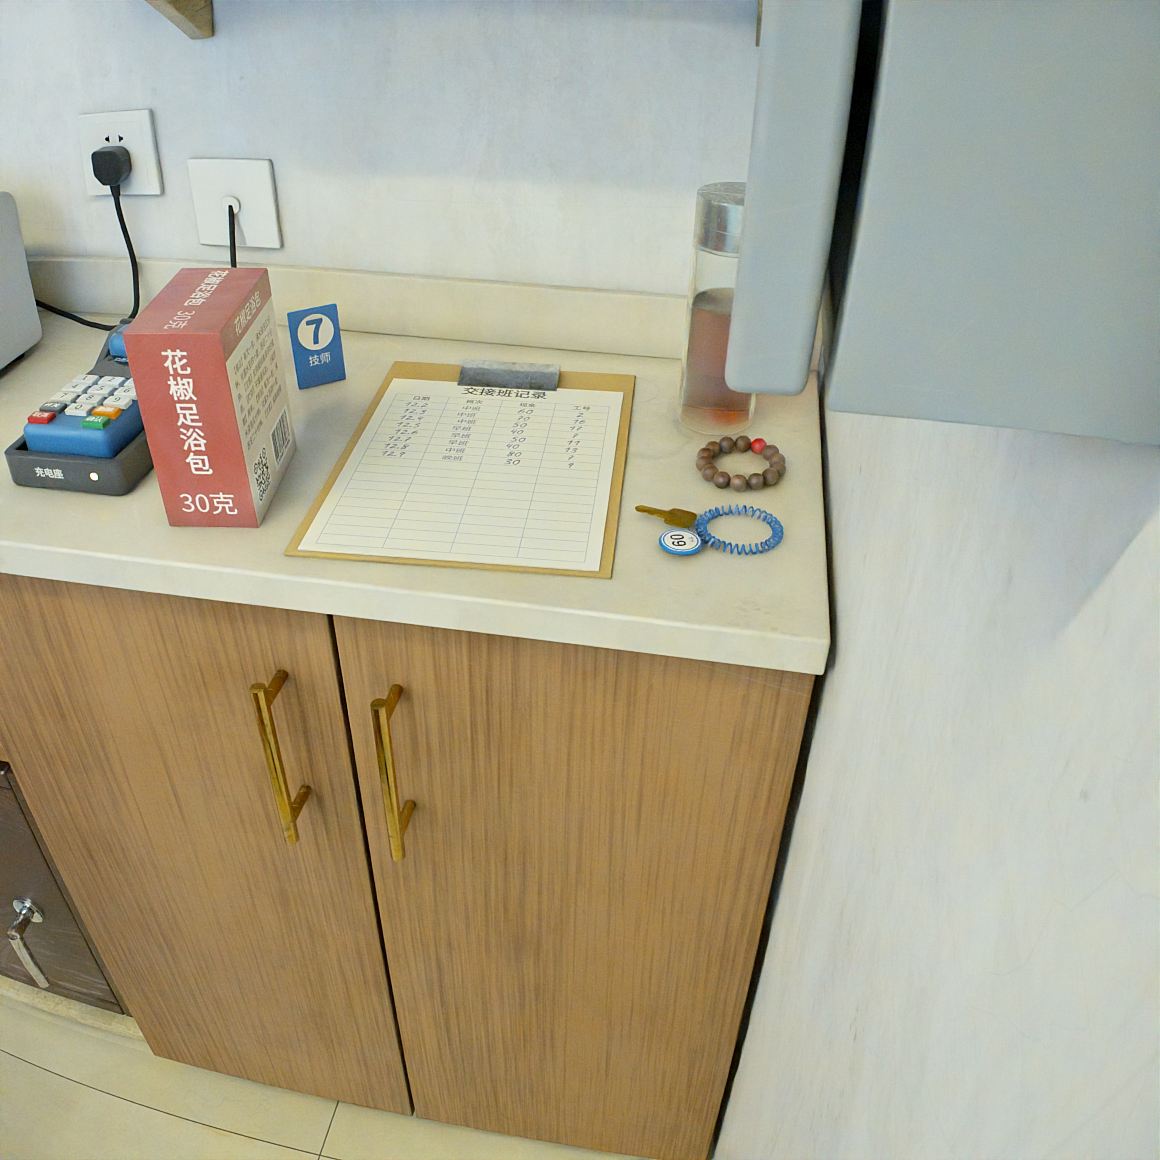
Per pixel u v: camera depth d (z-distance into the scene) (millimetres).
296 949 1000
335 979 1020
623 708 732
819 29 157
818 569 702
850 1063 448
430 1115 1170
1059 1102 200
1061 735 245
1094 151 158
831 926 556
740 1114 910
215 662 777
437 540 716
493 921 913
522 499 762
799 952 671
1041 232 169
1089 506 244
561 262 957
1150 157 156
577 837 825
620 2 816
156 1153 1198
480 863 867
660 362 972
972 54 154
